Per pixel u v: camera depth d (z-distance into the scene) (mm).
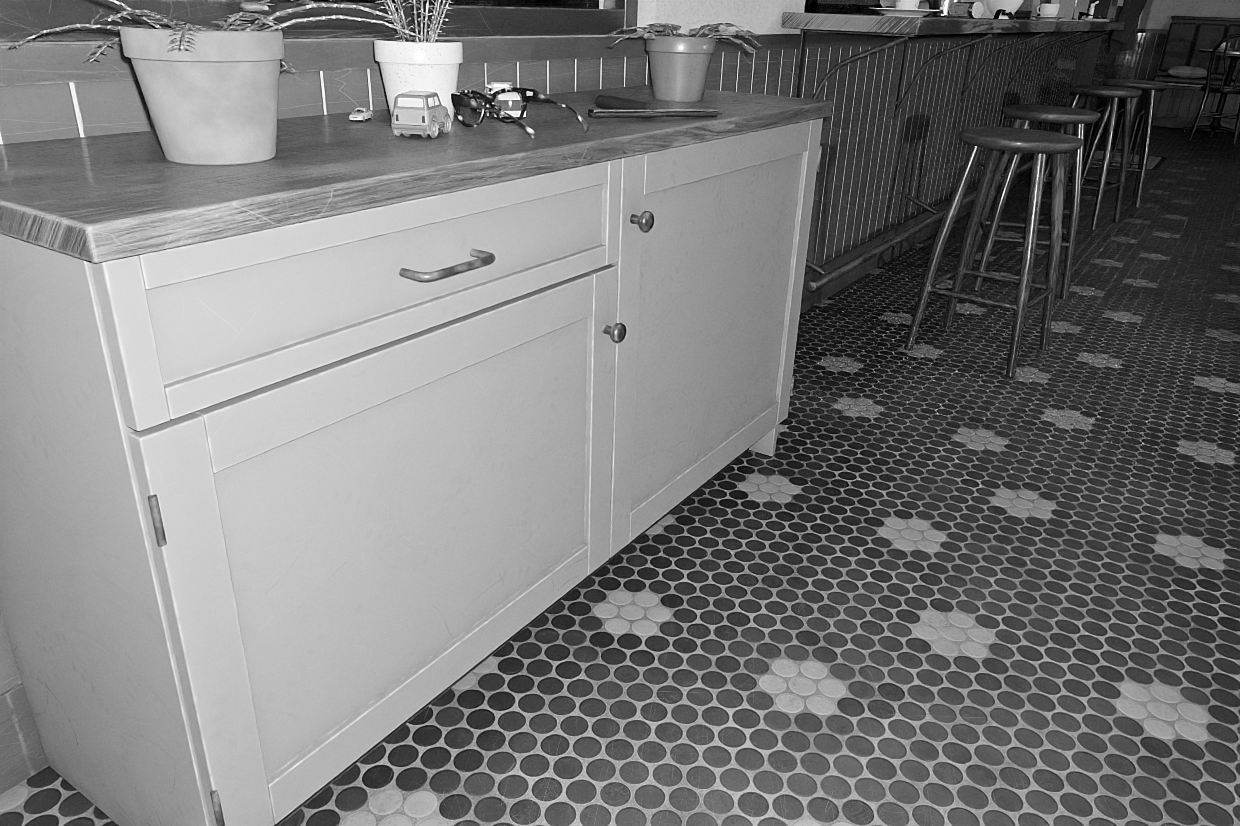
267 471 900
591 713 1346
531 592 1354
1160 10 9278
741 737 1313
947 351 2845
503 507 1254
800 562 1733
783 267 1870
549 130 1251
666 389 1572
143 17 882
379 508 1048
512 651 1468
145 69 873
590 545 1467
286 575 955
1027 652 1511
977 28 2742
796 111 1674
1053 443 2257
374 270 950
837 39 2809
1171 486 2070
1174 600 1662
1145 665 1491
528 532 1323
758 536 1813
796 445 2196
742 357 1812
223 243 786
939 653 1501
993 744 1317
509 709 1348
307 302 888
